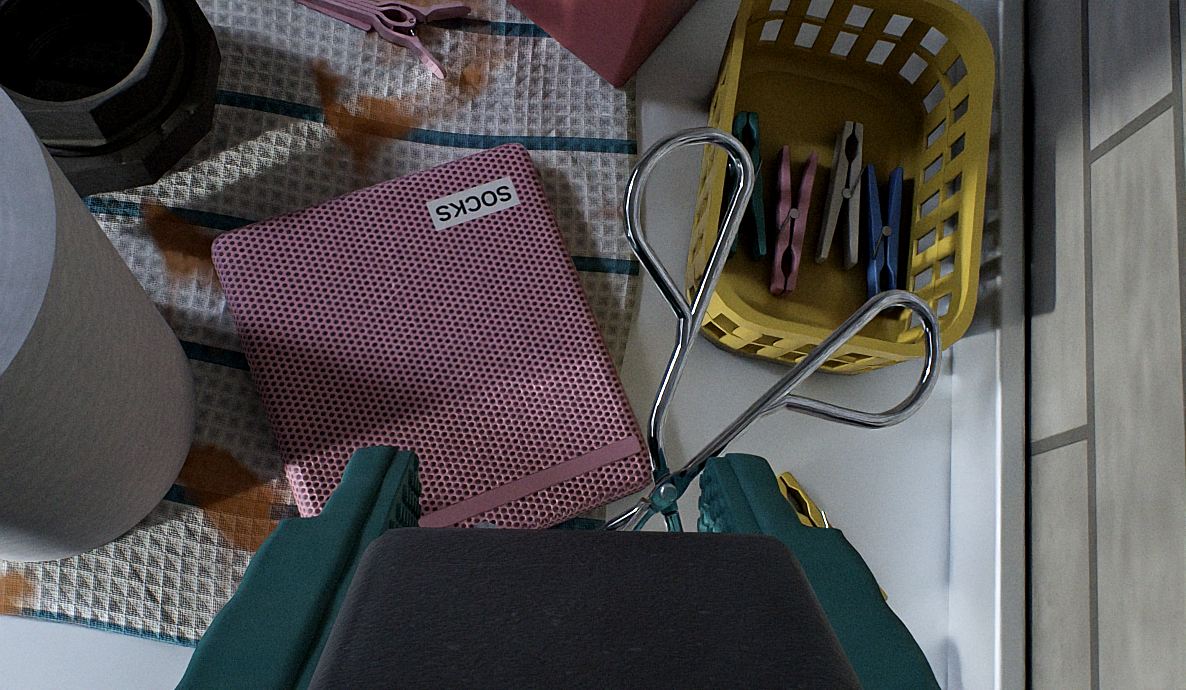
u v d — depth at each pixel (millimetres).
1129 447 467
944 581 572
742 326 521
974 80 564
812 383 586
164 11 489
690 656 70
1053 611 506
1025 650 520
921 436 588
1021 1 598
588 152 595
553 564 83
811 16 589
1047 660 506
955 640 556
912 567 572
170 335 498
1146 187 478
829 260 600
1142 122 486
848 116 621
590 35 577
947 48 582
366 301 537
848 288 598
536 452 532
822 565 171
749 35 595
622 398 546
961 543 563
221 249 534
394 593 78
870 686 137
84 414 377
